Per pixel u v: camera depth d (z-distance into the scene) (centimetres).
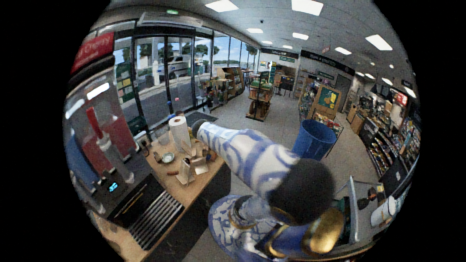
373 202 26.8
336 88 445.7
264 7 147.3
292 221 8.0
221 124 272.5
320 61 424.6
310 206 7.5
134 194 24.1
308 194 8.0
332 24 116.1
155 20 90.7
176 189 47.0
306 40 312.1
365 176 127.7
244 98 454.6
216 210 45.8
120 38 61.0
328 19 105.6
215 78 351.1
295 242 13.7
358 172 143.6
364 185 46.5
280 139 240.8
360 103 311.0
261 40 511.2
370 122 213.5
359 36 86.4
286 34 316.2
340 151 209.4
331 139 137.3
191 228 50.1
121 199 17.1
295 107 431.9
